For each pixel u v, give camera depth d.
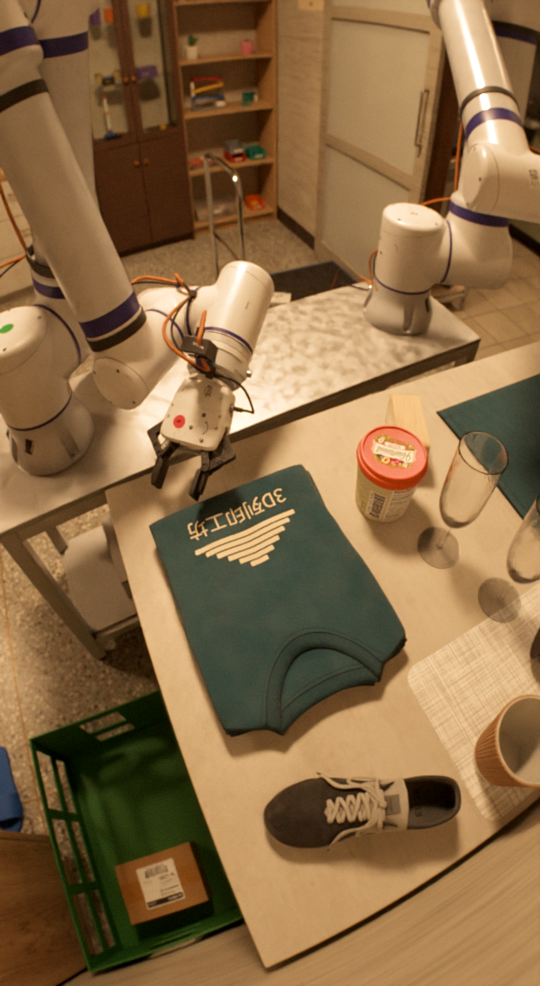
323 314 1.261
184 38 2.296
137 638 1.468
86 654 1.434
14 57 0.403
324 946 0.442
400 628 0.623
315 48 2.020
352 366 1.128
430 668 0.626
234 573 0.681
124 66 2.062
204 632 0.626
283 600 0.655
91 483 0.934
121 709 1.104
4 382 0.781
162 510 0.793
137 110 2.275
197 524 0.728
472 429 0.885
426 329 1.216
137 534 0.766
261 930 0.443
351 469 0.836
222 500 0.751
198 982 0.486
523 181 0.554
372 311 1.210
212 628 0.632
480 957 0.234
